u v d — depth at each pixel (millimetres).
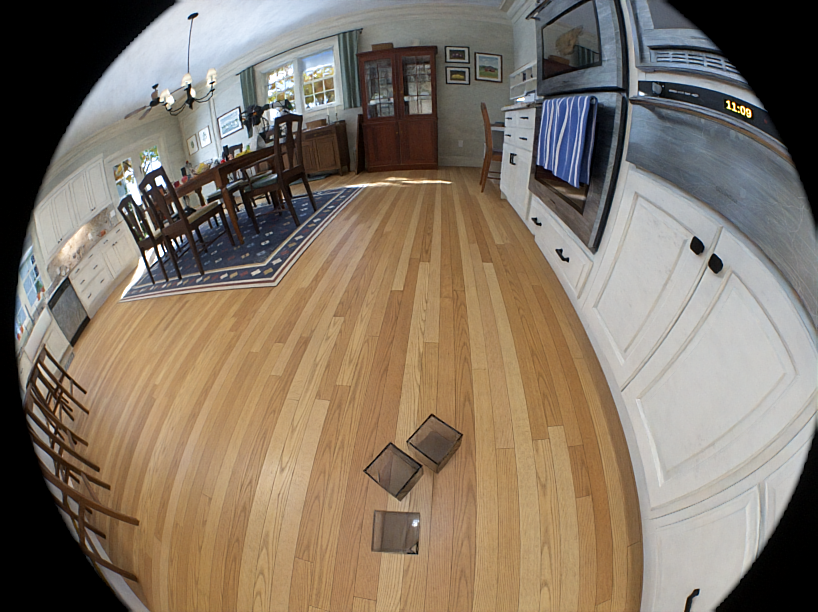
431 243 1498
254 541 417
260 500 512
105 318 1279
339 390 794
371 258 1394
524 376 807
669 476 305
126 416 595
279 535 447
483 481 576
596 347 849
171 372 822
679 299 352
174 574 208
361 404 757
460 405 746
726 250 196
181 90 1539
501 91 2637
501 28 1743
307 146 3036
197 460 559
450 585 378
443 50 2204
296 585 347
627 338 557
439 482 582
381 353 903
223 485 520
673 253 358
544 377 797
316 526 484
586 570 337
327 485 571
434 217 1822
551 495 521
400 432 690
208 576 274
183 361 874
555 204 931
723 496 126
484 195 2289
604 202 598
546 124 727
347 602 334
